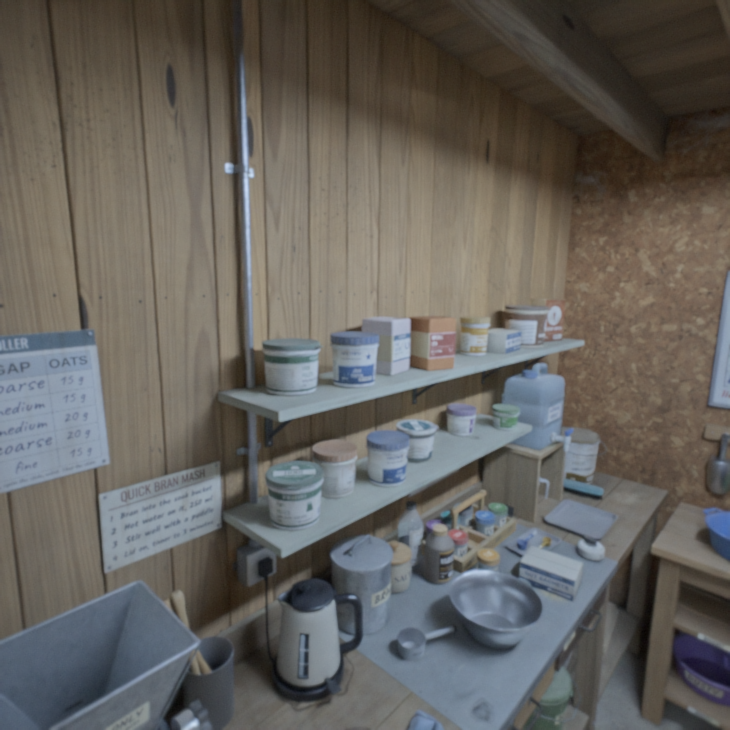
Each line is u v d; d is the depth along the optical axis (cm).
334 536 147.1
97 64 85.0
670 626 194.4
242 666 122.1
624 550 177.7
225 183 105.5
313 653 112.0
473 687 116.7
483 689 116.2
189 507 108.7
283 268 119.8
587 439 230.6
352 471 124.3
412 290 159.8
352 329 141.1
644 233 228.7
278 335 121.4
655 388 233.5
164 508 104.4
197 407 107.6
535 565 154.0
